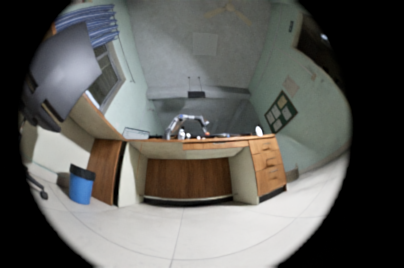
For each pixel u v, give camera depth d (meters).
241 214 0.521
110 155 0.876
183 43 1.932
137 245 0.175
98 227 0.183
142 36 1.669
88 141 0.867
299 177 0.781
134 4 0.884
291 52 0.868
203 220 0.554
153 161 1.538
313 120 0.737
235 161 1.256
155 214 0.675
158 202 1.158
